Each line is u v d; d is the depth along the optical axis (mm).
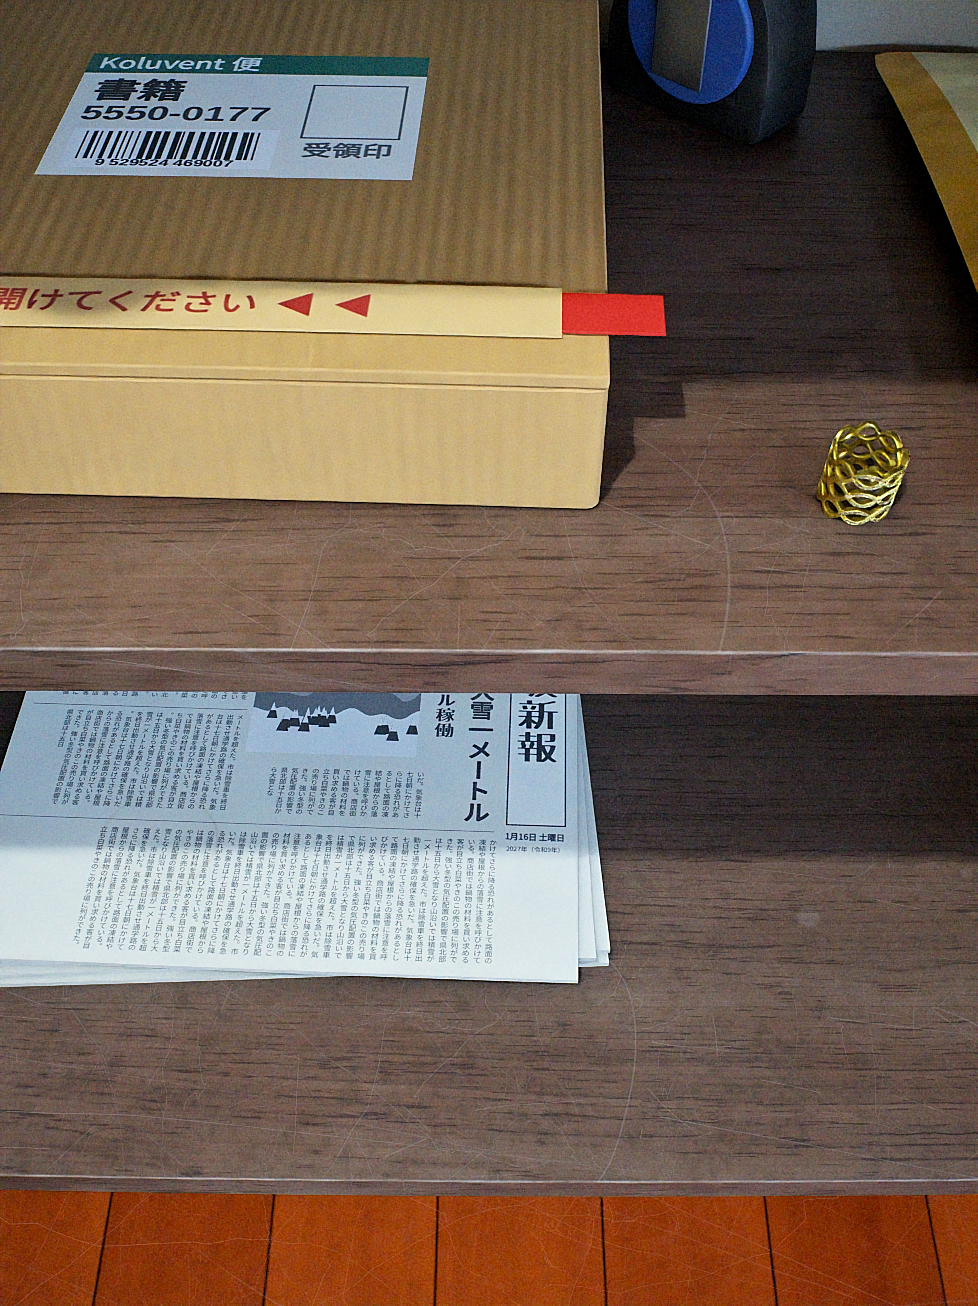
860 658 338
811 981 591
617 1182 535
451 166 397
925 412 396
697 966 596
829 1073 564
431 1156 541
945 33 537
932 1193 546
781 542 361
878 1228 637
